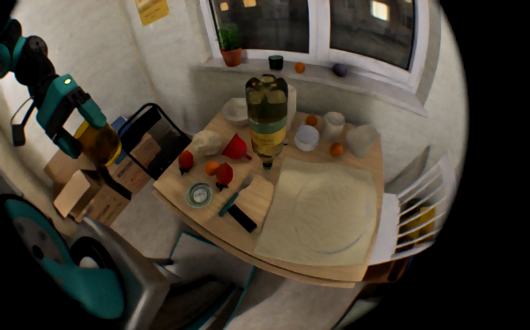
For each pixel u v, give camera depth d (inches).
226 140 24.09
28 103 15.50
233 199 15.95
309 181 15.09
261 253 10.77
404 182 17.86
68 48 25.66
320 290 13.40
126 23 37.45
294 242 10.40
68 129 32.07
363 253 6.22
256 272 23.77
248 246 11.68
